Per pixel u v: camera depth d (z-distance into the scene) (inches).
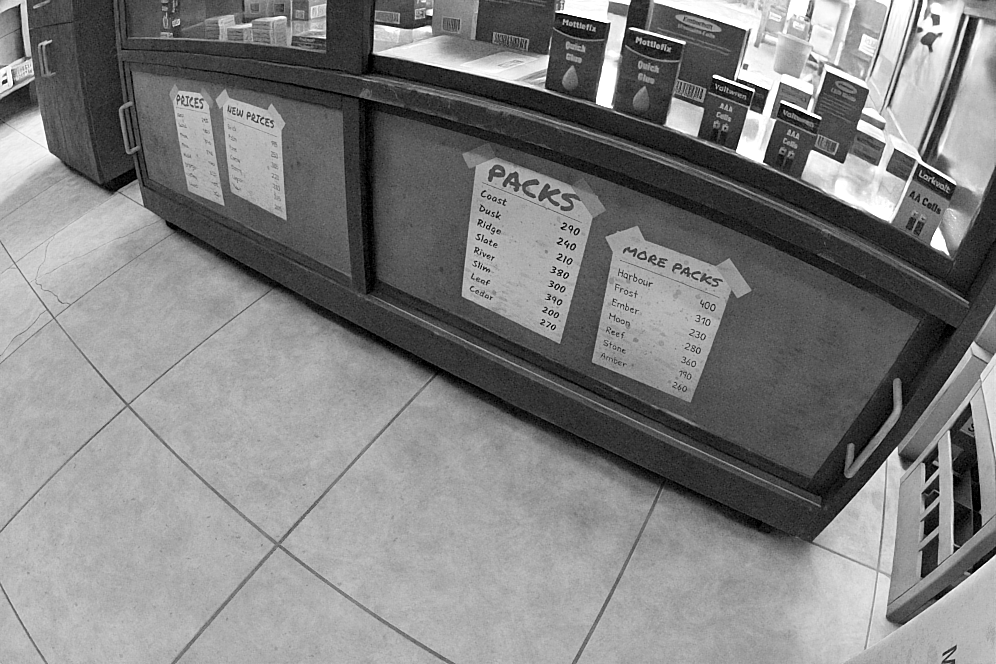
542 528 28.91
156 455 28.00
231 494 27.34
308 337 37.00
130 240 43.12
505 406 34.85
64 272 38.71
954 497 29.60
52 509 23.28
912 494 29.83
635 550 28.44
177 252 42.42
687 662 23.78
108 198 48.50
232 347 35.31
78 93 39.53
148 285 38.84
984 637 11.31
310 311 38.93
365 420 32.61
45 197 48.32
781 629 25.18
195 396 31.74
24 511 22.43
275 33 28.57
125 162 48.58
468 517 28.86
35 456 25.36
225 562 24.36
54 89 42.73
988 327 27.80
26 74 69.08
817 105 23.48
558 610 25.52
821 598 26.58
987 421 23.39
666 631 25.03
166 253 42.17
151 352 33.76
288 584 24.31
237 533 25.73
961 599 13.89
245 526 26.14
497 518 29.04
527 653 23.67
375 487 29.38
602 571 27.36
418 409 33.80
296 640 22.26
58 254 40.52
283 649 21.76
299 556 25.57
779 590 26.98
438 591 25.51
